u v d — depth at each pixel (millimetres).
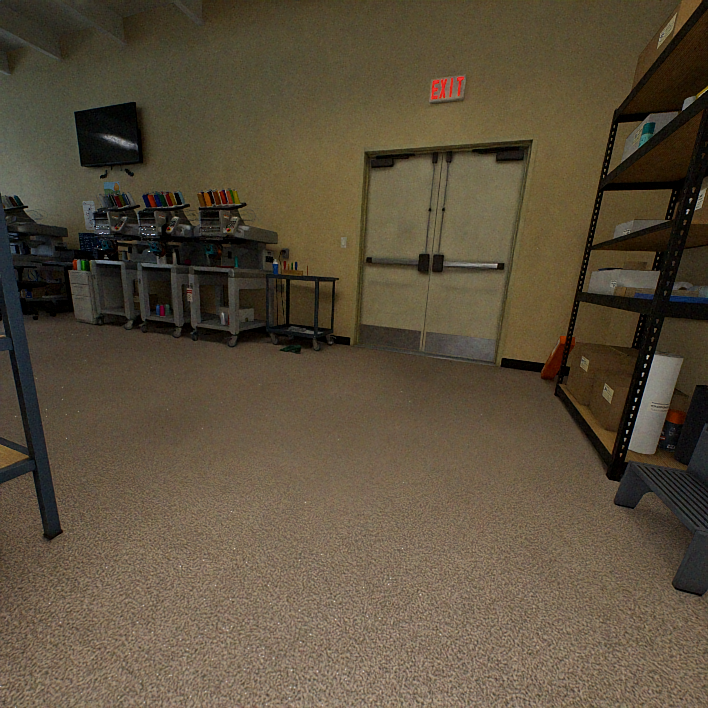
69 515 1089
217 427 1741
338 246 3724
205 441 1596
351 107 3376
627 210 2750
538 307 3128
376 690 680
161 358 2921
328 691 673
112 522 1071
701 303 1252
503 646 777
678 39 1433
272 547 1013
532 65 2786
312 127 3562
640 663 759
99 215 3785
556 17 2670
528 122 2873
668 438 1566
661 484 1129
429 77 3074
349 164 3498
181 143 4206
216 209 3229
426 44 3031
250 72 3690
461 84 2951
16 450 966
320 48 3371
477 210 3261
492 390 2608
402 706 657
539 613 860
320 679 692
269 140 3769
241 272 3404
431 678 706
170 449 1509
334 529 1099
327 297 3898
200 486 1271
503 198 3161
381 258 3645
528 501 1301
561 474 1502
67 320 4381
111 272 4194
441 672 718
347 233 3656
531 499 1314
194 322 3611
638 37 2523
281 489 1282
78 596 831
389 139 3307
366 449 1614
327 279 3372
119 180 4709
